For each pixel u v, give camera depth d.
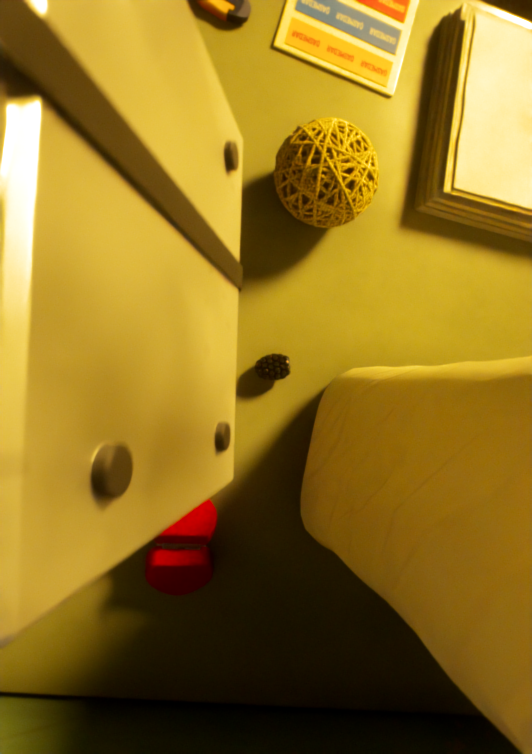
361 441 0.250
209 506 0.303
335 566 0.346
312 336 0.344
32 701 0.302
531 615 0.118
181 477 0.071
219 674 0.327
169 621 0.320
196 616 0.324
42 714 0.292
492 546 0.138
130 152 0.051
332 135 0.288
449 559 0.152
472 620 0.138
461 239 0.371
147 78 0.056
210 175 0.083
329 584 0.345
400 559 0.185
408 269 0.361
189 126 0.071
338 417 0.289
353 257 0.351
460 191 0.343
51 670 0.303
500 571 0.131
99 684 0.309
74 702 0.308
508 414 0.148
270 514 0.336
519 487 0.135
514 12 1.294
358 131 0.295
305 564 0.341
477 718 0.377
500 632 0.127
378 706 0.352
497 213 0.355
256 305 0.335
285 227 0.340
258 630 0.333
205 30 0.329
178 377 0.069
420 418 0.196
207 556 0.299
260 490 0.334
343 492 0.252
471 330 0.372
